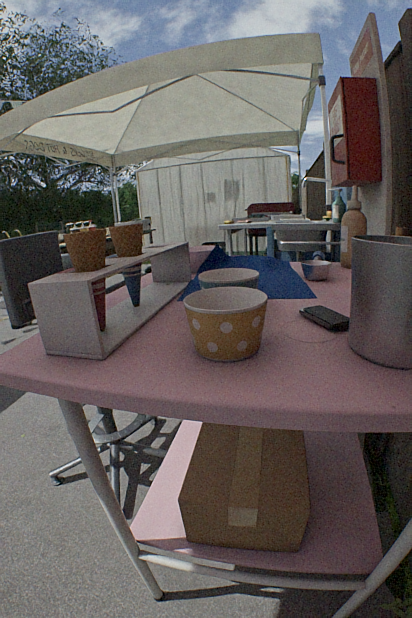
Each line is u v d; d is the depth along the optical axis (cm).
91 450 36.5
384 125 57.8
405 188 79.0
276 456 50.2
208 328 24.3
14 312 86.1
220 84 286.7
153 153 427.8
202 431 58.7
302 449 51.0
